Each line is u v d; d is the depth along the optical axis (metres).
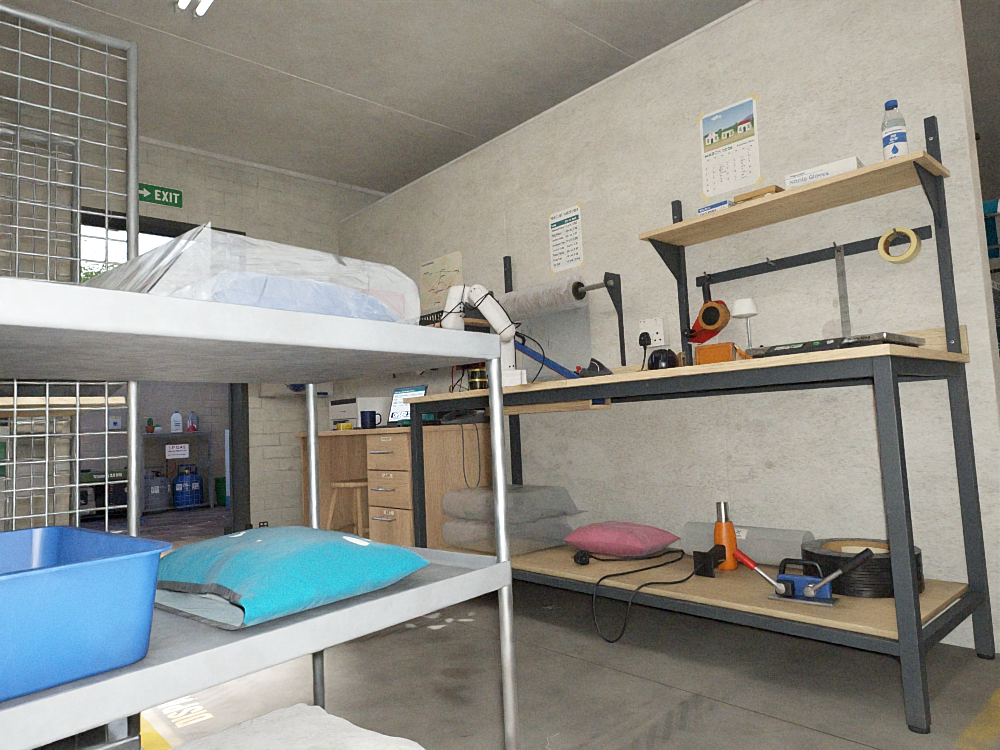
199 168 4.303
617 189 3.007
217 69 3.377
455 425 3.281
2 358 0.780
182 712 1.792
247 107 3.781
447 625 2.469
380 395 4.468
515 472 3.358
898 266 2.149
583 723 1.613
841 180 2.015
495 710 1.711
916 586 1.517
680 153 2.765
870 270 2.211
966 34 3.380
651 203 2.868
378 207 4.532
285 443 4.519
